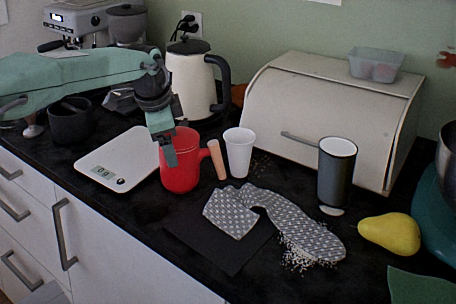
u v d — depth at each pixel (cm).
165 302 76.3
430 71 93.9
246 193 78.0
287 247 67.5
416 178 83.9
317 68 100.0
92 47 121.9
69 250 98.8
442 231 65.4
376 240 65.9
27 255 119.7
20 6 132.6
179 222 73.3
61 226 91.3
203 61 101.7
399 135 77.1
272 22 117.3
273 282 61.1
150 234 71.0
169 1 141.5
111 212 76.9
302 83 94.3
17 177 108.3
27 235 115.2
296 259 65.1
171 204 78.2
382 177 76.4
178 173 78.2
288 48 116.1
